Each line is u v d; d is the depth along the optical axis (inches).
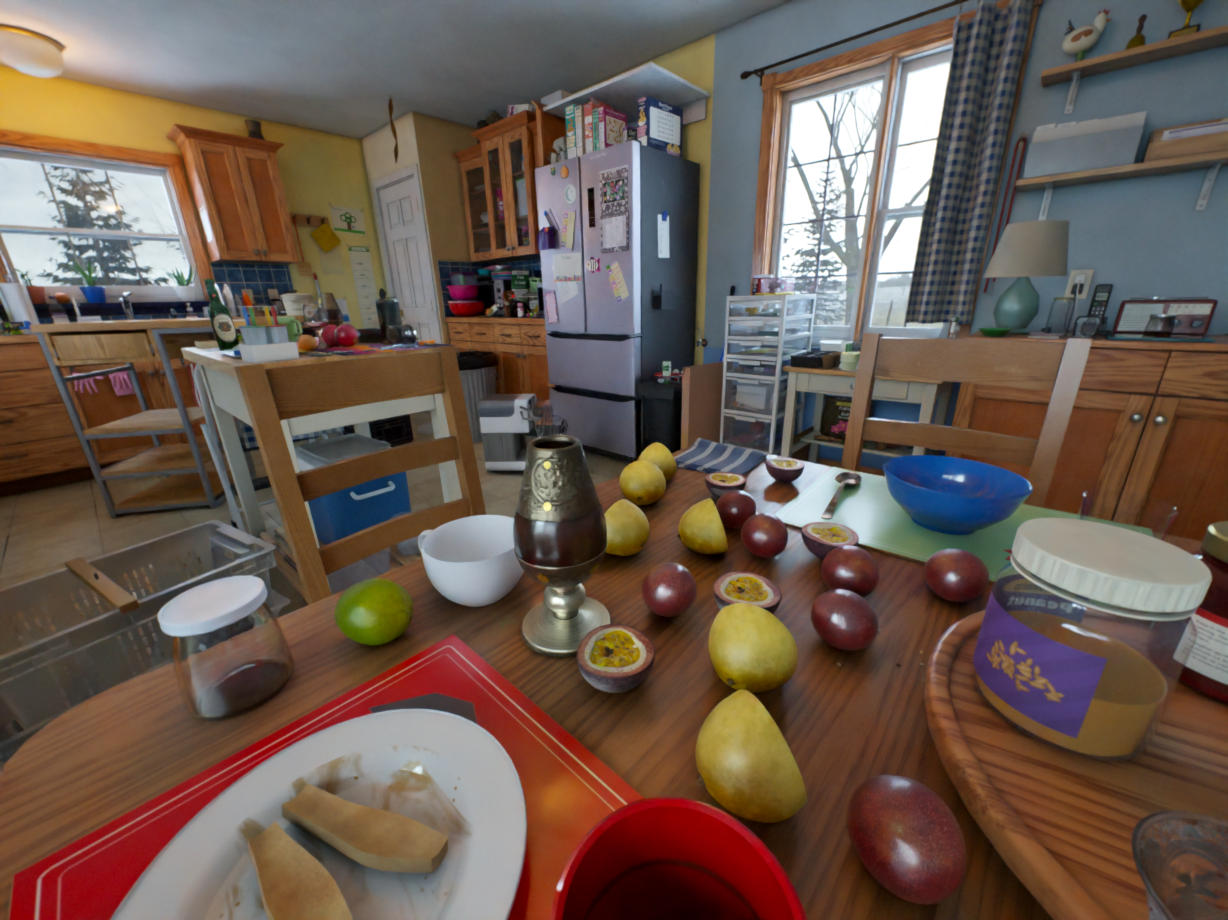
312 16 95.75
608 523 21.23
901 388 80.95
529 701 14.10
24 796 11.86
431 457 39.16
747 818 10.39
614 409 118.53
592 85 129.67
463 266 165.91
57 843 10.80
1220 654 11.82
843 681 14.77
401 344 62.74
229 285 149.87
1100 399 68.03
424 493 108.05
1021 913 9.19
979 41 74.79
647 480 26.44
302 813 10.43
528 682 15.02
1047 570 10.50
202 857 9.70
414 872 9.46
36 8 91.13
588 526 15.05
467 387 139.31
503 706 13.94
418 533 39.30
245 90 127.75
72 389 114.59
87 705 14.55
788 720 13.47
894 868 8.91
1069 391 33.48
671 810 7.40
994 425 77.19
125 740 13.34
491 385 144.42
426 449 38.73
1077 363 33.01
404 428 145.27
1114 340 65.56
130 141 128.90
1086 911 7.95
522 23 99.91
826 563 18.65
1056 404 34.02
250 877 9.69
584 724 13.49
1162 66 67.16
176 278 141.59
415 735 12.30
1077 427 70.67
